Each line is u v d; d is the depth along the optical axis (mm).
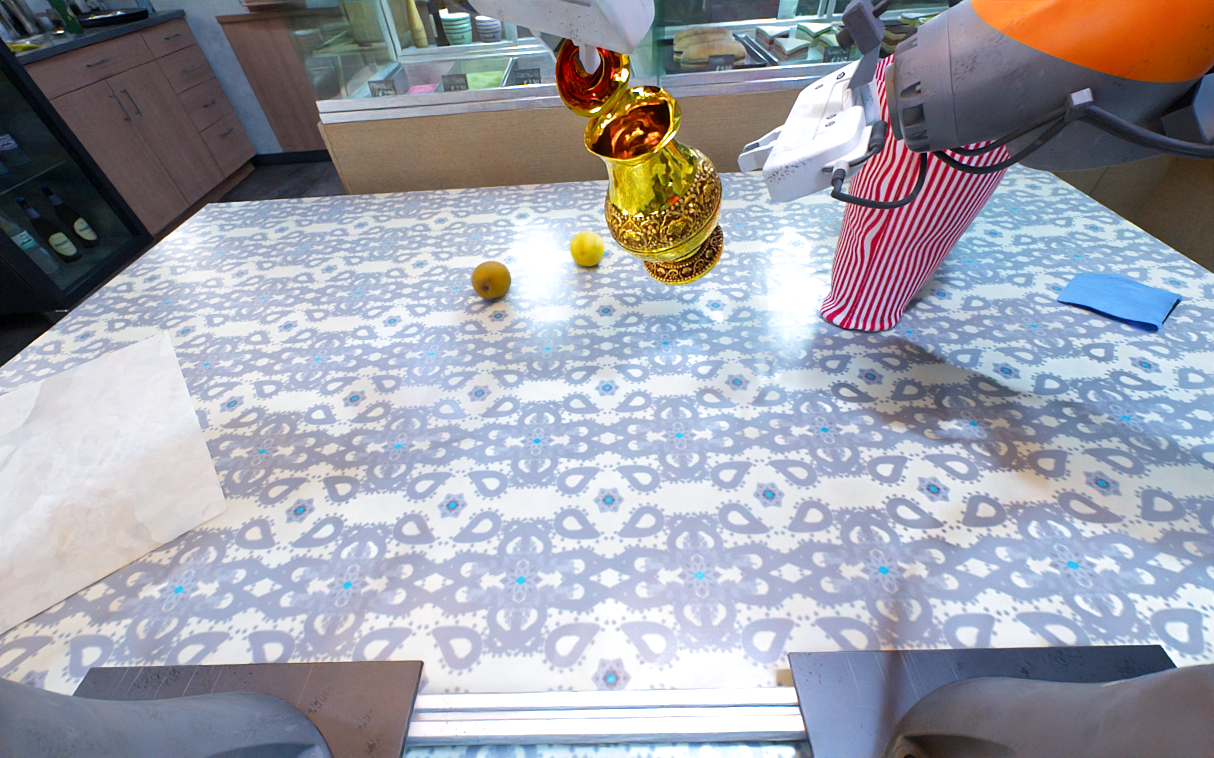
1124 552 469
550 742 383
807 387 644
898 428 588
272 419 660
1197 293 733
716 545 498
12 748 188
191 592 495
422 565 501
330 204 1141
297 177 3316
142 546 533
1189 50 307
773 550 490
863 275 677
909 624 435
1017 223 904
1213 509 494
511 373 697
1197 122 337
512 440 610
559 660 431
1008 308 734
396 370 716
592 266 885
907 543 487
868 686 373
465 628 455
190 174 2836
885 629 433
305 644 453
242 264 965
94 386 728
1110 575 454
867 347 692
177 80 2787
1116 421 577
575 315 784
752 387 650
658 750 382
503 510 541
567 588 475
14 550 539
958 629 430
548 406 647
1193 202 1194
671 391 653
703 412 624
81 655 458
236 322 826
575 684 417
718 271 849
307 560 512
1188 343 660
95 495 586
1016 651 383
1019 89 353
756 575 474
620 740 379
